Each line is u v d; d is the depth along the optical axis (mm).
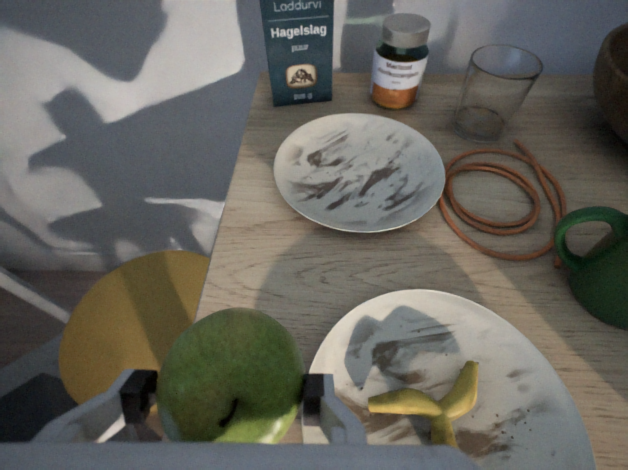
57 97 641
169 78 602
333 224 341
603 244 282
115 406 145
